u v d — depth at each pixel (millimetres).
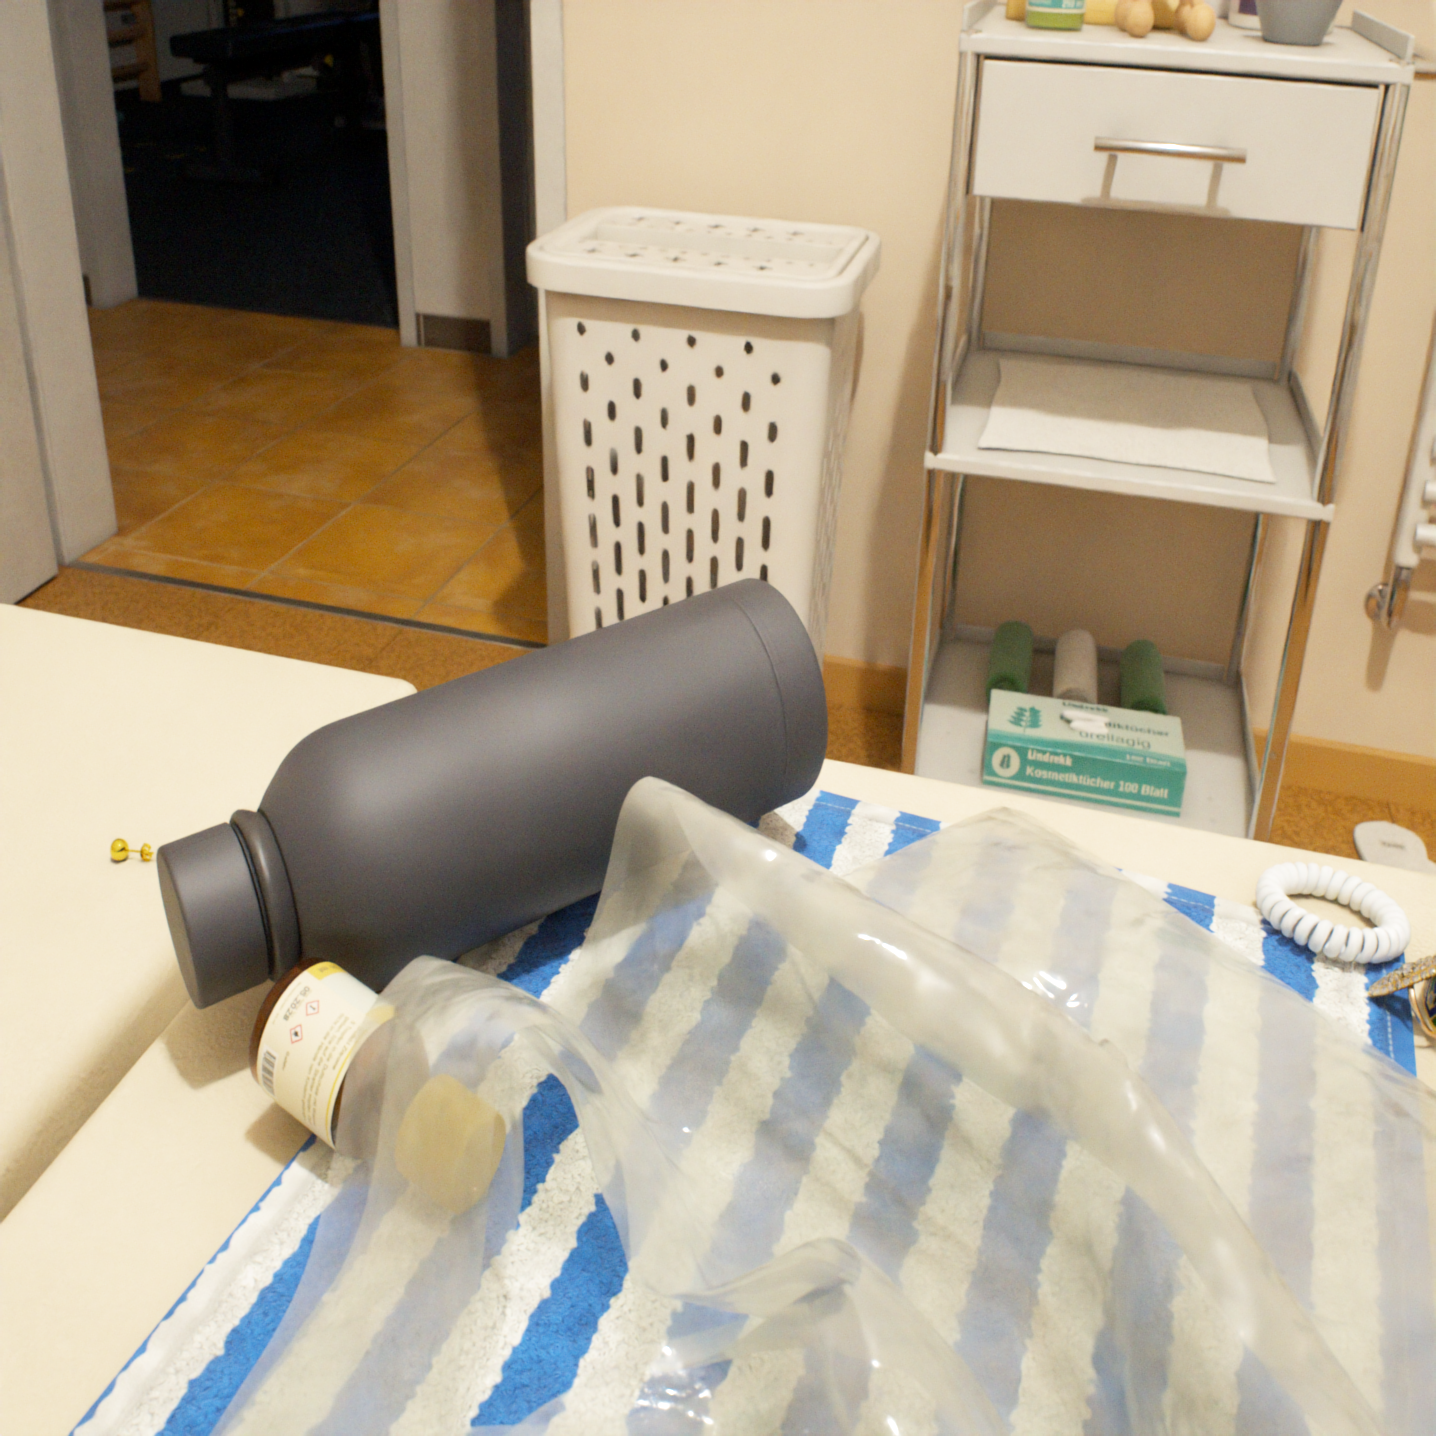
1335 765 1837
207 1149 397
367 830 405
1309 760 1845
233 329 3590
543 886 440
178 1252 367
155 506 2583
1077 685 1676
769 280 1475
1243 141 1239
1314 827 1779
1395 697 1790
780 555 1613
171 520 2529
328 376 3275
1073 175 1291
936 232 1753
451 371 3334
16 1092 413
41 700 607
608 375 1589
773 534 1605
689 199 1831
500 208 3295
